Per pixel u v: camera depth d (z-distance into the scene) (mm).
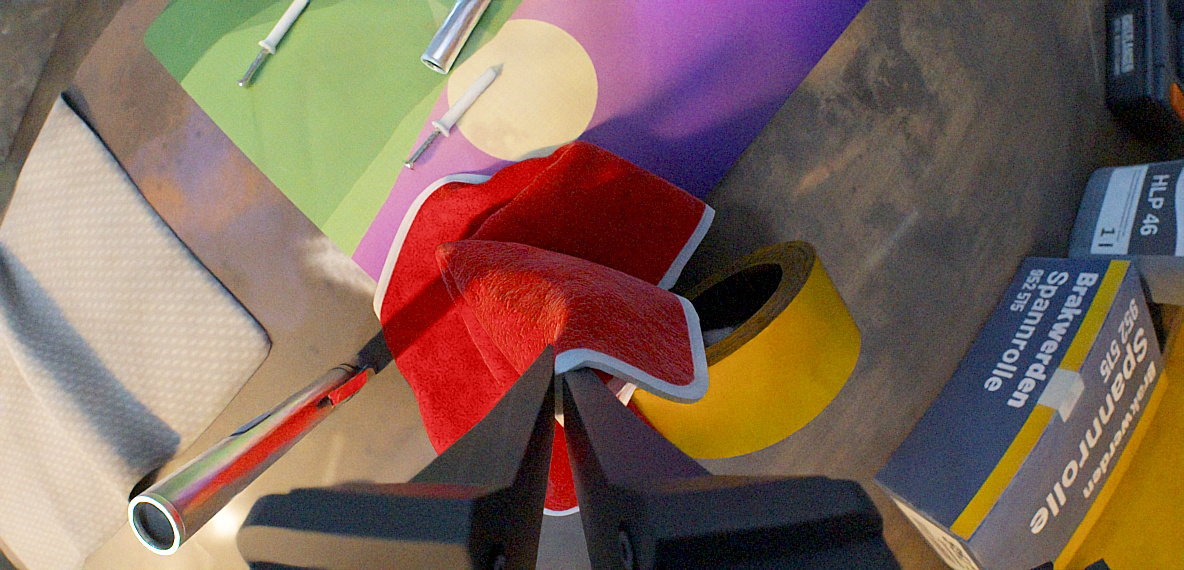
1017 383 209
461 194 202
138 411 200
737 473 241
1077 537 189
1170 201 191
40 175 183
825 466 248
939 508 200
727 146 228
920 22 241
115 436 185
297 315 211
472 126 214
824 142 237
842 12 232
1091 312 190
